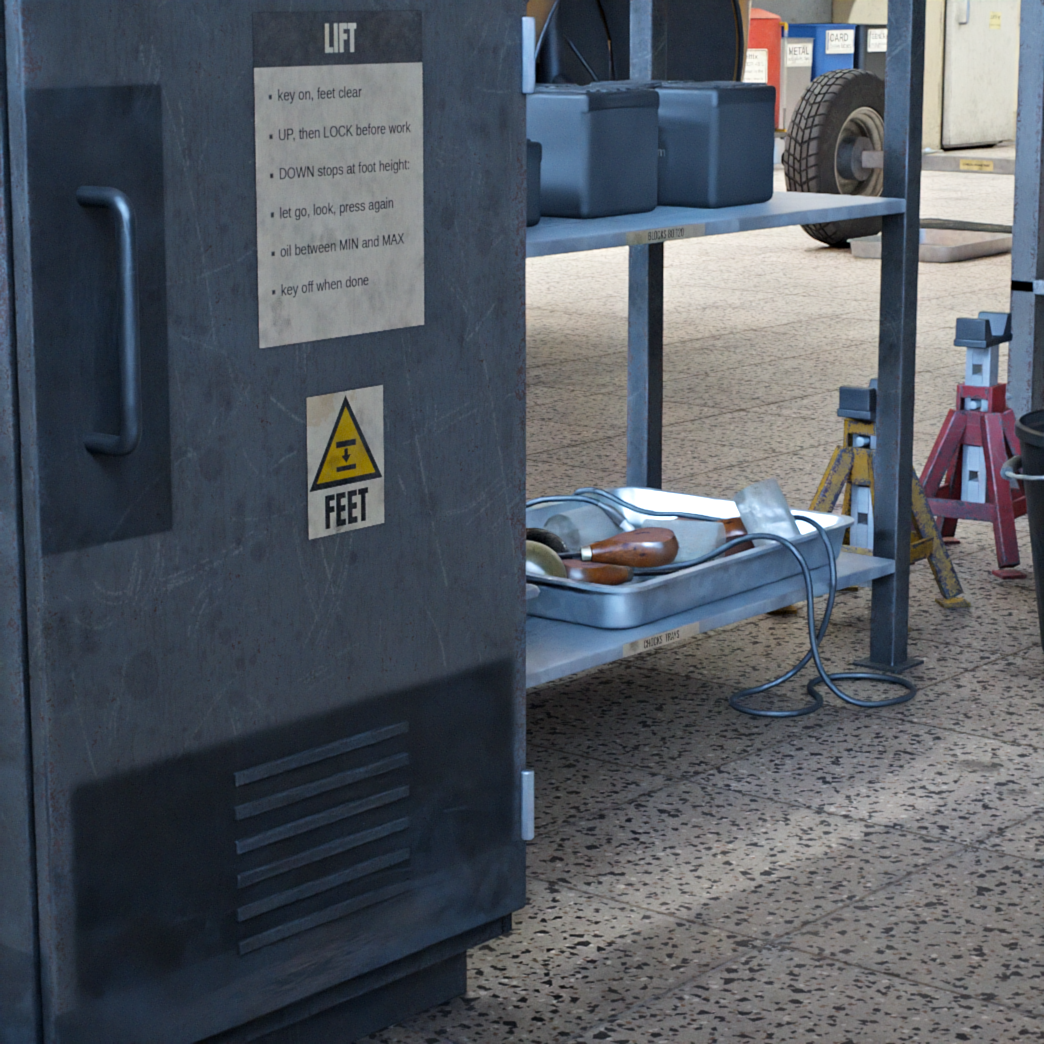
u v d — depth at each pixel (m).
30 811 1.537
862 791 2.404
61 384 1.493
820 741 2.563
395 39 1.668
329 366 1.660
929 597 3.164
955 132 11.503
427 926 1.806
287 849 1.687
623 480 3.907
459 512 1.776
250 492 1.620
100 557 1.532
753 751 2.529
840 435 4.298
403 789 1.763
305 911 1.708
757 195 2.658
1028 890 2.142
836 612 3.089
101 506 1.528
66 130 1.472
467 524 1.784
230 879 1.650
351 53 1.639
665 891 2.139
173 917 1.616
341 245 1.654
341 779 1.714
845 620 3.050
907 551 2.824
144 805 1.585
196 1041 1.646
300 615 1.669
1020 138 3.613
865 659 2.858
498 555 1.814
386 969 1.803
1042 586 2.853
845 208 2.645
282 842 1.683
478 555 1.797
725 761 2.497
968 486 3.349
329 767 1.708
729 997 1.916
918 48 2.713
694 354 5.234
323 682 1.693
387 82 1.667
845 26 10.965
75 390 1.502
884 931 2.049
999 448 3.294
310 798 1.698
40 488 1.491
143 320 1.535
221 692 1.623
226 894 1.649
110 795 1.562
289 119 1.605
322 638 1.687
